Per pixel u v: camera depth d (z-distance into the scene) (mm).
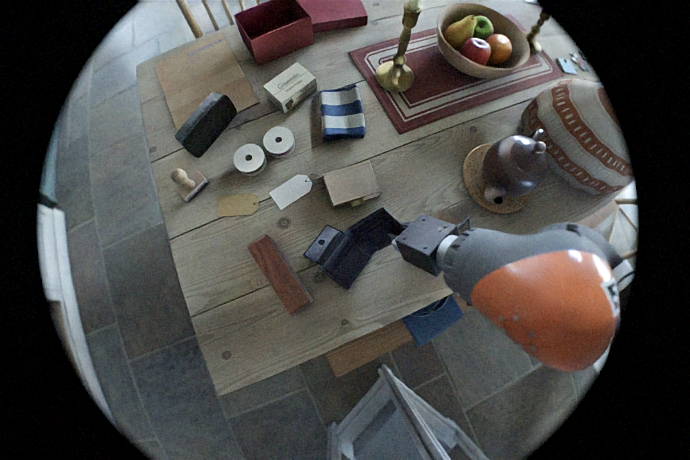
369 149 588
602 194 567
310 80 585
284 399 1135
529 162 450
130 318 1210
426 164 579
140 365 1157
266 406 1127
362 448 874
